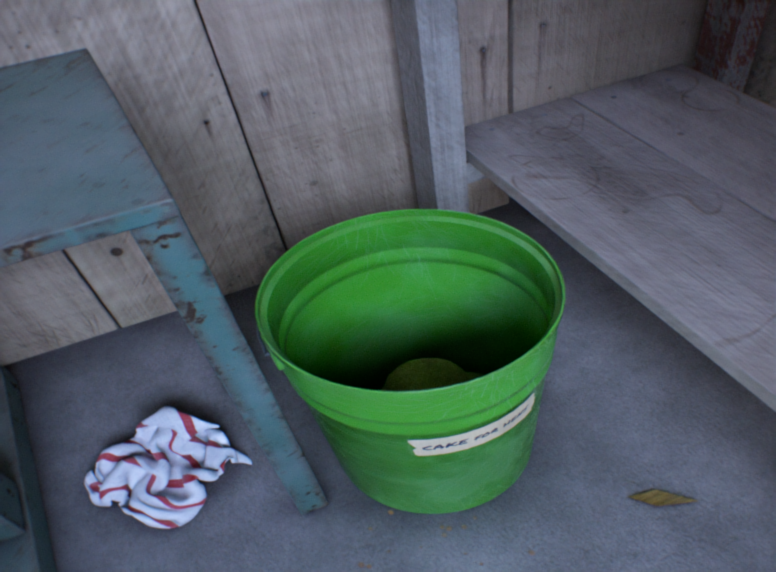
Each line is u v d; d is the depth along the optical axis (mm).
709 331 679
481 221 710
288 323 707
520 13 916
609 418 873
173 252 464
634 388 903
